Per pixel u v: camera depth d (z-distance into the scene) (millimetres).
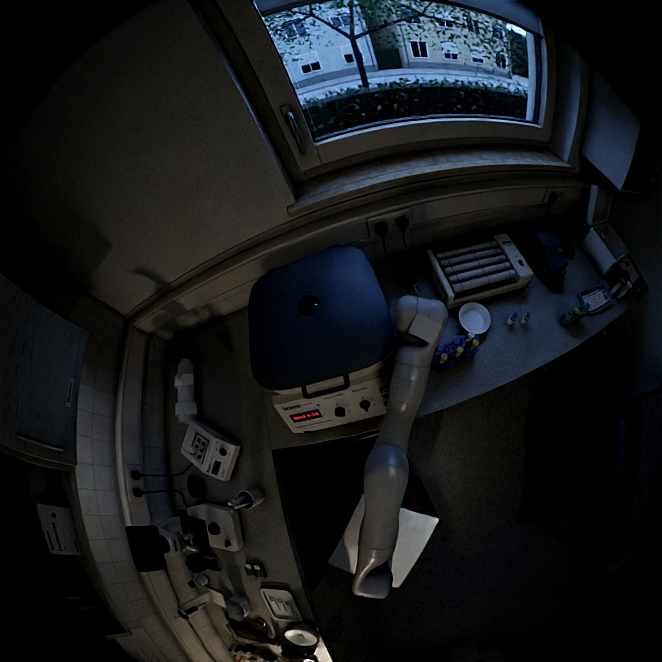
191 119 321
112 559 280
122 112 207
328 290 582
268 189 568
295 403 585
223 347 962
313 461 1513
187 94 259
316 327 549
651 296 372
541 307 649
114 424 625
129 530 296
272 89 367
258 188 557
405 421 429
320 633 370
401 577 560
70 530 153
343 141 552
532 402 1220
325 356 516
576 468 765
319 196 610
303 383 519
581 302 587
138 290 738
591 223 525
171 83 214
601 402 949
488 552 881
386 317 521
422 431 1404
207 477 746
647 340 448
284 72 328
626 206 382
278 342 563
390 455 400
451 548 995
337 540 1073
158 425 861
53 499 172
